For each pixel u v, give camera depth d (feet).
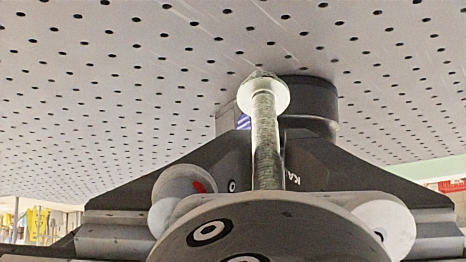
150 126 1.612
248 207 0.264
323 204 0.278
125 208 0.384
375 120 1.590
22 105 1.375
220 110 1.442
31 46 1.000
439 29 0.956
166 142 1.822
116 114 1.479
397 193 0.395
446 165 4.355
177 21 0.923
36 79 1.183
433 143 1.926
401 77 1.218
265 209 0.259
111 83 1.228
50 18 0.888
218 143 0.563
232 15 0.906
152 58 1.087
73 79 1.193
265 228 0.237
